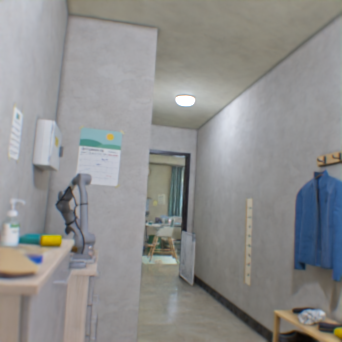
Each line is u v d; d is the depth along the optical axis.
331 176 2.276
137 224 2.454
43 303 0.812
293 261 2.641
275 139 3.088
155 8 2.378
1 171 1.240
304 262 2.342
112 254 2.394
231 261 3.878
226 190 4.214
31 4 1.411
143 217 2.469
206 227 4.899
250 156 3.593
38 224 2.073
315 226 2.298
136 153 2.508
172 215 9.357
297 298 2.538
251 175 3.529
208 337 2.926
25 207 1.684
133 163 2.495
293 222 2.688
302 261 2.355
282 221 2.853
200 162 5.491
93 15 2.503
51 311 0.973
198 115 4.979
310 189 2.388
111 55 2.545
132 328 2.370
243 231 3.616
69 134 2.415
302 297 2.476
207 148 5.168
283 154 2.926
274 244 2.953
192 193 5.674
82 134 2.434
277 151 3.033
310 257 2.303
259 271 3.187
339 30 2.279
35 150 1.770
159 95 4.203
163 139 5.661
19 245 1.199
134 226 2.448
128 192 2.464
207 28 2.606
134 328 2.373
